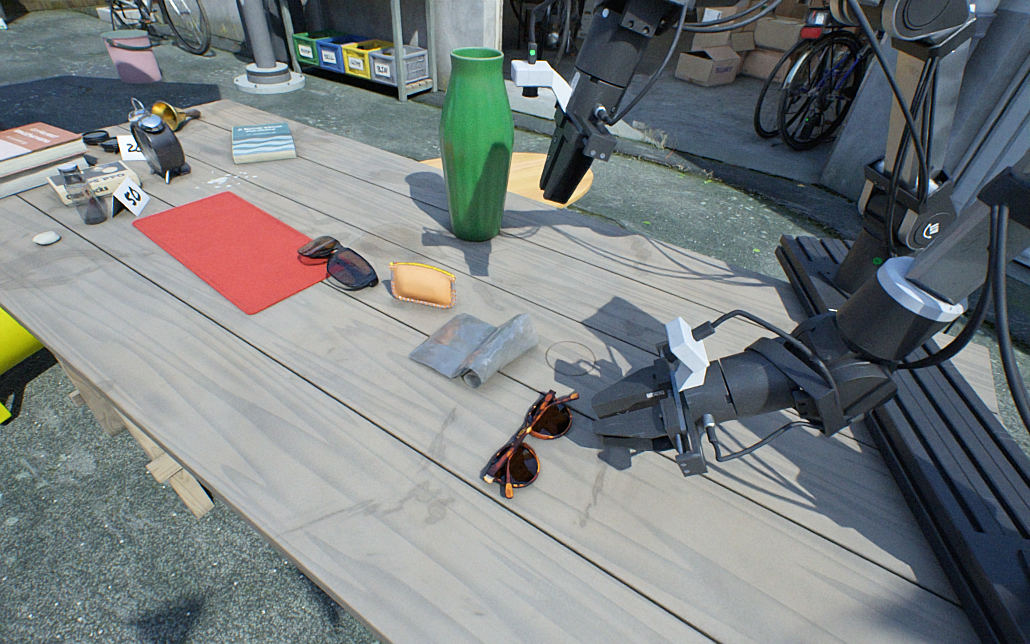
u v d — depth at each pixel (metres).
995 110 2.292
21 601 1.069
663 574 0.443
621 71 0.463
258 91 3.898
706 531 0.476
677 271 0.826
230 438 0.535
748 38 4.801
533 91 0.486
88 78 4.049
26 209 0.895
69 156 0.987
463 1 3.669
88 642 1.016
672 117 3.888
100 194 0.931
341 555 0.444
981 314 0.317
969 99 2.253
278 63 4.118
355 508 0.479
